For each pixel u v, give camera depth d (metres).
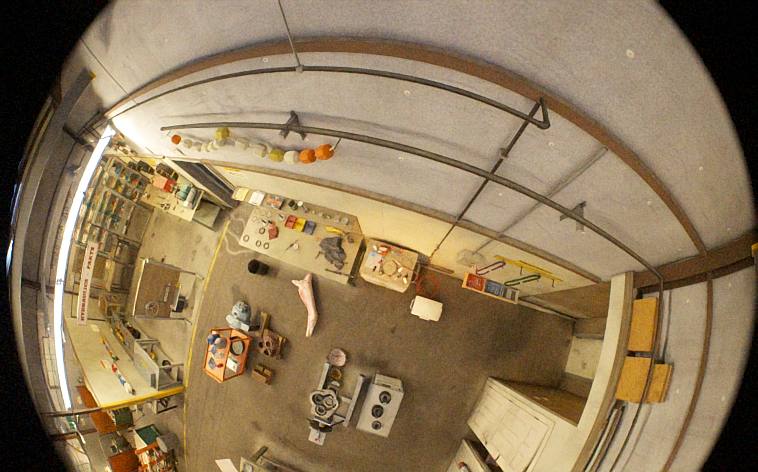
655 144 0.405
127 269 4.337
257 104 1.159
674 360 0.666
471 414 3.558
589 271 1.805
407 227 2.575
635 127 0.435
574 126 0.657
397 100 0.966
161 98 1.034
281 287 4.159
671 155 0.360
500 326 3.936
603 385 1.293
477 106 0.839
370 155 1.494
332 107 1.108
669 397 0.562
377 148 1.395
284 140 1.548
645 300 1.125
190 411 3.595
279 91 1.029
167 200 3.674
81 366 1.296
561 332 3.850
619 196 0.820
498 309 3.998
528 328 3.904
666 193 0.499
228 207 4.533
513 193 1.330
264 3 0.451
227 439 3.498
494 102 0.569
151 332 3.969
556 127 0.730
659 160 0.442
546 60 0.467
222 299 4.129
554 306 3.552
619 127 0.501
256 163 2.061
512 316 3.963
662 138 0.349
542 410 2.004
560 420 1.636
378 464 3.452
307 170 1.955
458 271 3.649
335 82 0.921
